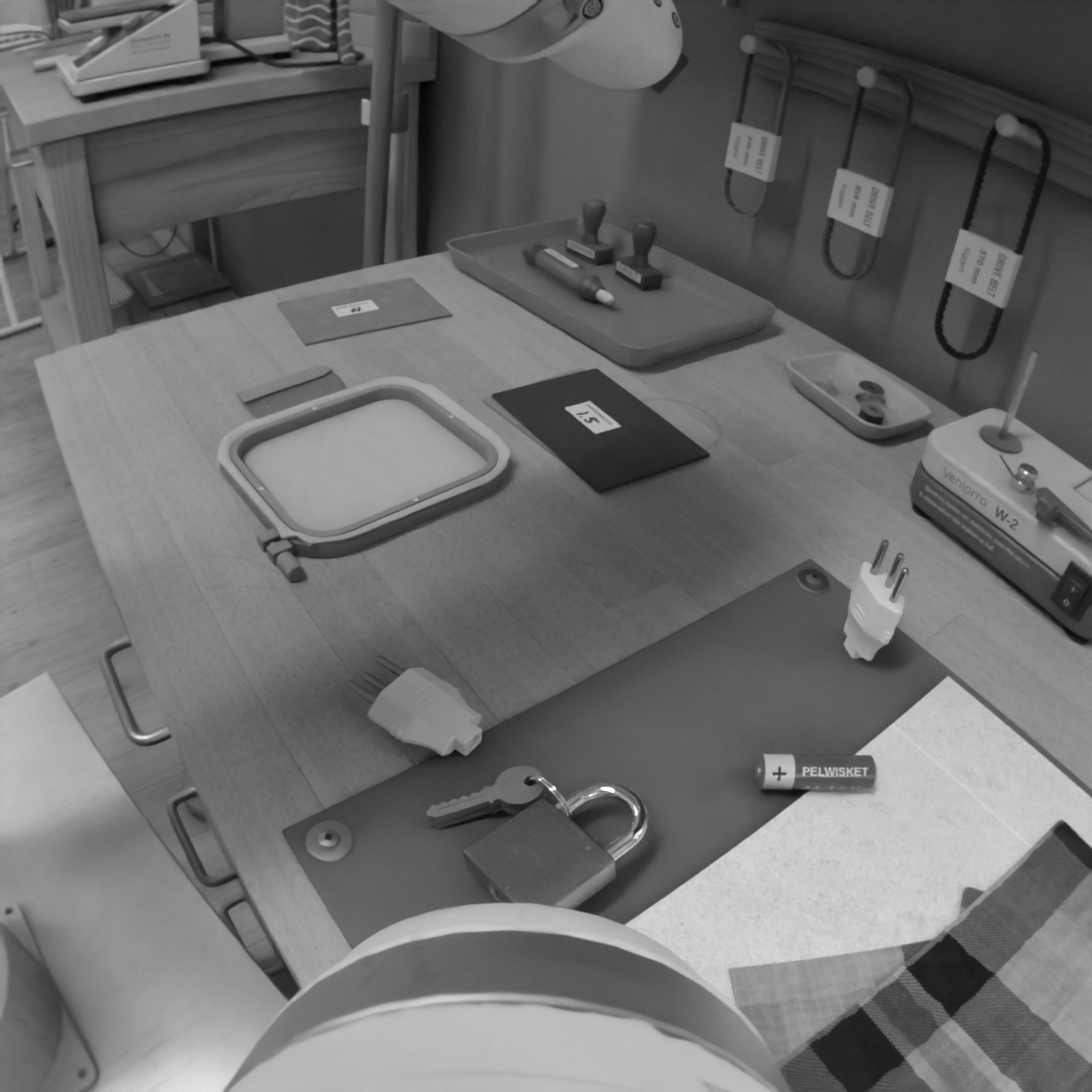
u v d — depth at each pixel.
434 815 0.305
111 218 0.907
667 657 0.385
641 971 0.090
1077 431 0.536
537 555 0.436
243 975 0.408
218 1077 0.362
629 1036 0.071
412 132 1.075
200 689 0.352
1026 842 0.309
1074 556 0.394
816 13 0.571
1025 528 0.418
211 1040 0.377
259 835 0.302
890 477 0.519
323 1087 0.060
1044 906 0.283
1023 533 0.420
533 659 0.382
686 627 0.400
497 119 0.966
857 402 0.584
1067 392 0.532
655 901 0.291
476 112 0.995
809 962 0.269
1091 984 0.253
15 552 1.501
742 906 0.287
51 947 0.400
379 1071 0.061
